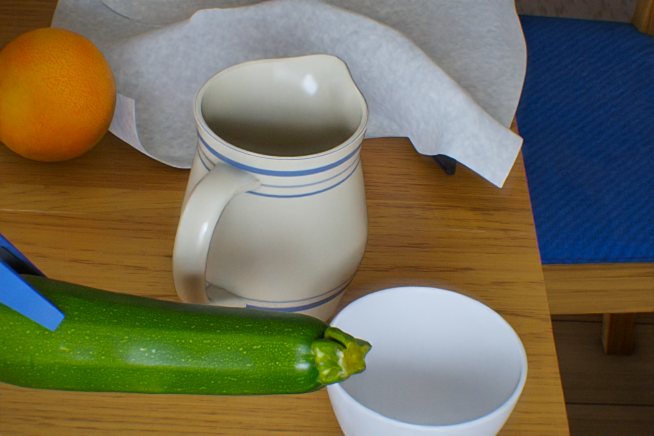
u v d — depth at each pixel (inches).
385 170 39.17
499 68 42.71
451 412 32.67
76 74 36.86
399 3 44.82
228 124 34.24
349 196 32.85
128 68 40.71
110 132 39.61
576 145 60.43
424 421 32.62
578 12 88.35
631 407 75.67
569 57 64.89
